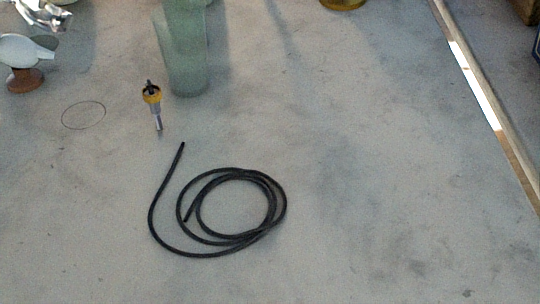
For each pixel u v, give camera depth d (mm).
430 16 1024
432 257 679
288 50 978
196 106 891
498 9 1028
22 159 831
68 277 688
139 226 735
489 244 687
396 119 846
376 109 863
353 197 748
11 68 934
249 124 856
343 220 724
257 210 742
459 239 694
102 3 1117
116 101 910
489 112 1970
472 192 743
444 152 795
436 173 769
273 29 1023
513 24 994
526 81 888
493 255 676
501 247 683
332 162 793
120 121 876
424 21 1015
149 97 809
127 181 790
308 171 784
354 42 983
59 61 992
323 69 937
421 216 721
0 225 749
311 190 761
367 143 815
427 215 722
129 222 740
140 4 1107
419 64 932
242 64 958
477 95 2034
